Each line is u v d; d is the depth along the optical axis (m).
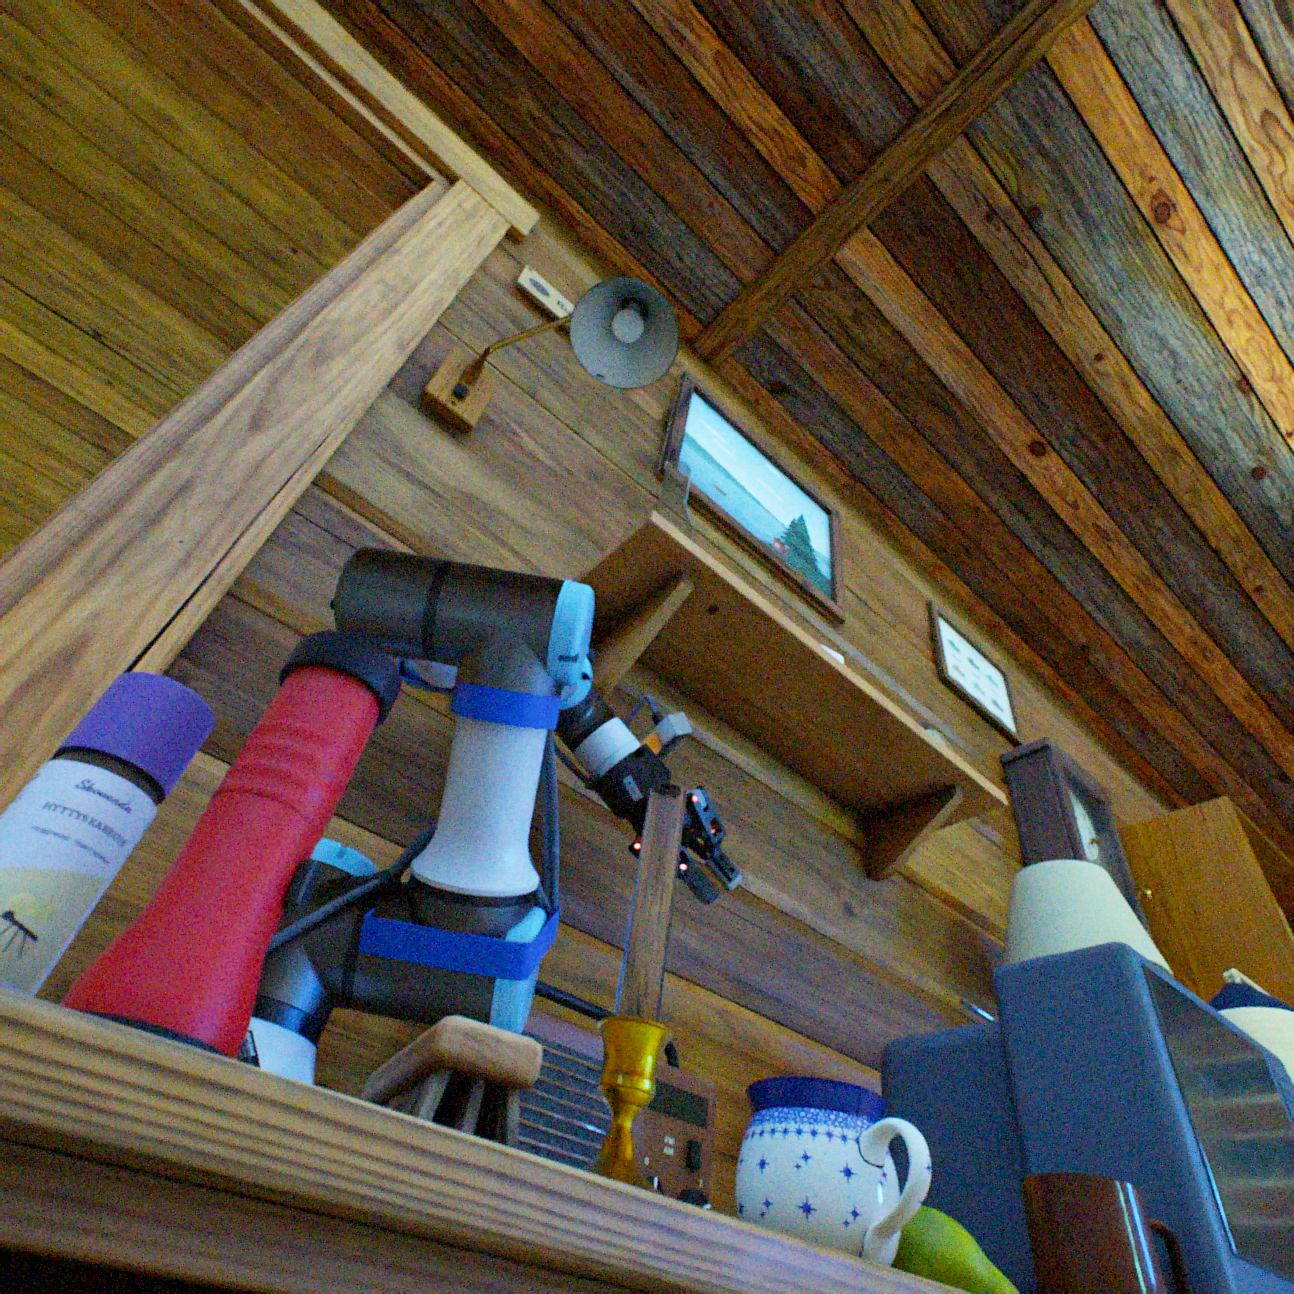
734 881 0.781
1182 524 1.960
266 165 1.616
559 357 1.362
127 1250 0.194
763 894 1.076
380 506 0.924
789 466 1.775
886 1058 0.887
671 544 0.947
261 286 1.810
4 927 0.269
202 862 0.266
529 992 0.537
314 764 0.304
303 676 0.327
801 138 1.460
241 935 0.260
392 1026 0.661
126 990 0.231
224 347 1.939
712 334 1.743
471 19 1.398
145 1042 0.191
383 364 1.015
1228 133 1.380
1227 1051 0.757
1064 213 1.499
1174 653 2.273
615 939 0.871
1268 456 1.801
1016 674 2.271
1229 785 2.662
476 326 1.235
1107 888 1.263
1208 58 1.306
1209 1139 0.634
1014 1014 0.761
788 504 1.706
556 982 0.787
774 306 1.681
